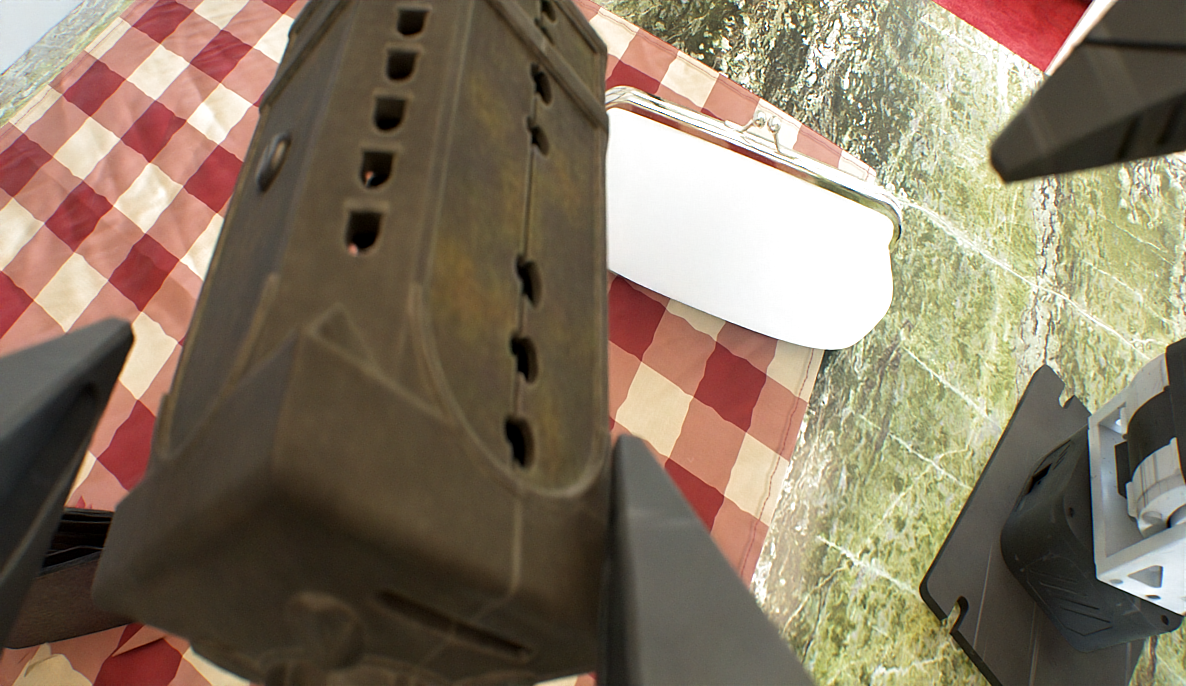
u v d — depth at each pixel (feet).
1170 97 0.204
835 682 1.129
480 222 0.319
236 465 0.216
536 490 0.287
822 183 1.091
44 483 0.256
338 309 0.255
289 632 0.263
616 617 0.251
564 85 0.424
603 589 0.292
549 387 0.326
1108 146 0.227
